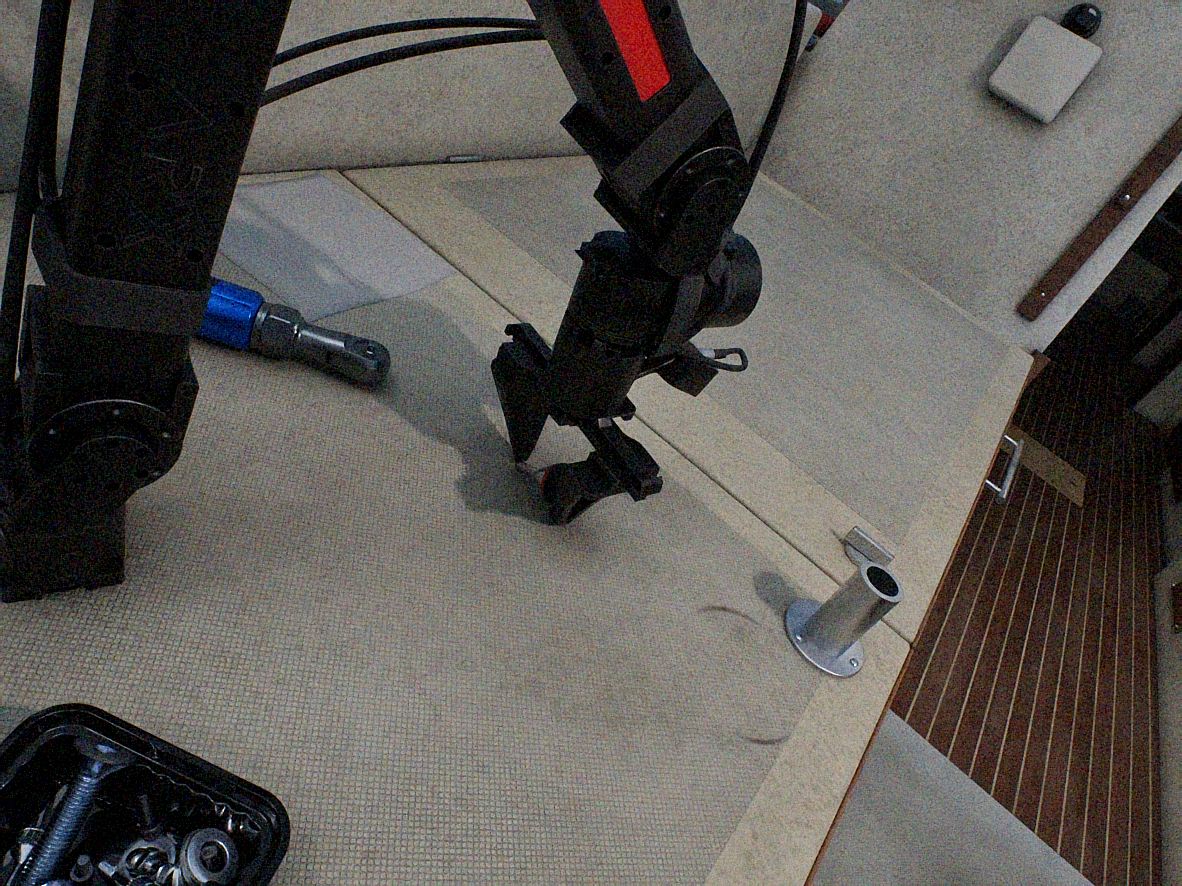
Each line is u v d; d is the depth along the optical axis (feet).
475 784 1.271
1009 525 9.071
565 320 1.512
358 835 1.139
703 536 2.001
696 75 1.101
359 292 2.180
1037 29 4.464
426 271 2.413
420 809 1.205
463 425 1.939
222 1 0.744
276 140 2.430
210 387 1.684
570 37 0.976
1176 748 6.765
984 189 4.914
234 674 1.242
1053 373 14.592
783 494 2.305
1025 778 5.957
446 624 1.482
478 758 1.307
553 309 2.568
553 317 2.528
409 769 1.245
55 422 0.979
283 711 1.231
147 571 1.310
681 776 1.442
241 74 0.802
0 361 0.981
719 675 1.668
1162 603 8.991
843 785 1.583
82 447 0.993
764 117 5.432
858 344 3.476
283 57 1.143
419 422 1.880
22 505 1.018
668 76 1.079
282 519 1.505
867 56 5.099
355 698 1.297
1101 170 4.590
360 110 2.613
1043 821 5.686
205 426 1.597
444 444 1.858
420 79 2.728
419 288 2.324
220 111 0.819
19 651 1.130
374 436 1.781
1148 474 12.577
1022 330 4.955
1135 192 4.463
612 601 1.702
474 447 1.894
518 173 3.337
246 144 0.868
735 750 1.537
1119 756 6.649
